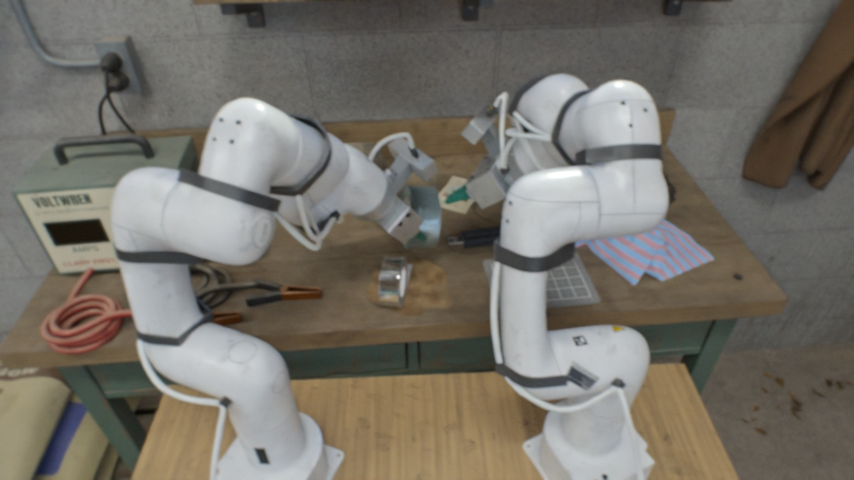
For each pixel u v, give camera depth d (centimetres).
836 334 198.8
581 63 124.3
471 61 121.6
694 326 104.6
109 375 97.9
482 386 94.3
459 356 103.6
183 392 93.2
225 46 114.5
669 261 101.6
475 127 80.3
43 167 92.2
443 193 118.9
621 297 95.7
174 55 114.7
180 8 109.0
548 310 93.3
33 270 146.7
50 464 130.7
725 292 96.6
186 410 90.5
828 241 167.9
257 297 92.9
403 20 114.8
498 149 84.5
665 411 90.6
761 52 126.5
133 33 111.2
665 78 128.5
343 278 99.2
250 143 52.4
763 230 162.4
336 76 120.9
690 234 109.1
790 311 187.8
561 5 115.7
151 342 63.9
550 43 120.7
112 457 149.7
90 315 91.3
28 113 119.5
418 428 88.2
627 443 77.9
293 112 125.3
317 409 90.8
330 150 62.9
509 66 123.1
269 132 53.5
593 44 121.7
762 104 135.5
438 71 122.3
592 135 59.0
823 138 130.9
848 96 123.8
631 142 56.5
